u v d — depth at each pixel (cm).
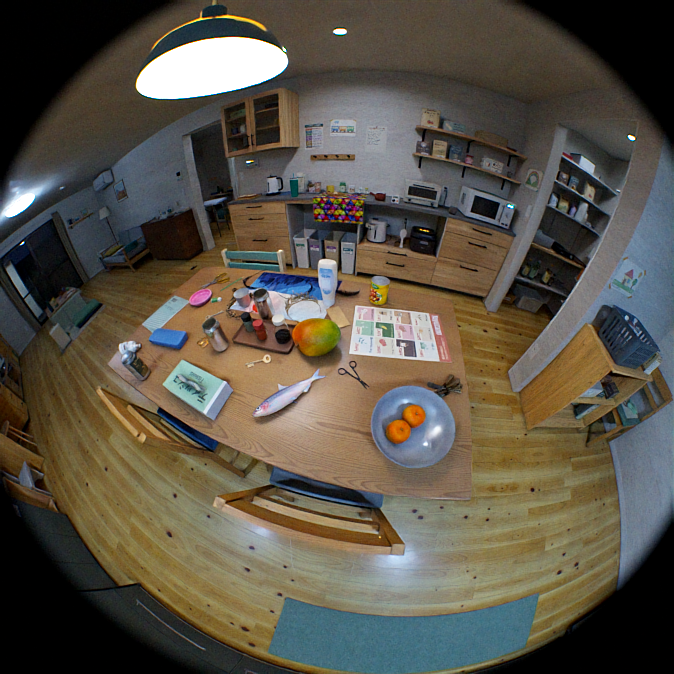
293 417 53.8
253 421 52.0
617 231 42.5
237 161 190.4
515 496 78.7
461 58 53.1
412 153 157.2
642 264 36.4
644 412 52.6
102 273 295.4
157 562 41.0
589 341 70.0
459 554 61.4
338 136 159.8
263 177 204.8
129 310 191.4
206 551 57.0
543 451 95.0
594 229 122.0
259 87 119.1
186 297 91.8
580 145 76.3
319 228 243.8
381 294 84.7
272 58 20.7
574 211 121.6
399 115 132.0
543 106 61.1
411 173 174.2
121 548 35.7
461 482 40.6
